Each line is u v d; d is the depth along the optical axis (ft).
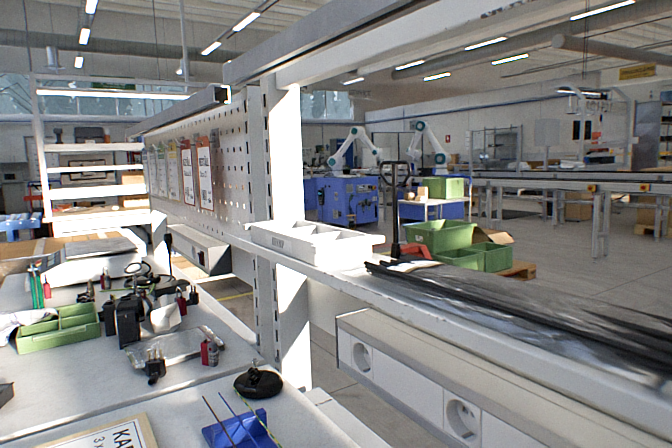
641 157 28.865
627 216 25.885
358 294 1.296
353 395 7.758
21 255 8.542
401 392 1.642
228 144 3.030
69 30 41.105
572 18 30.501
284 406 2.253
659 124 27.809
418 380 1.553
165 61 45.819
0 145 38.297
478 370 1.460
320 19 1.484
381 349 1.721
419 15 1.450
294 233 2.077
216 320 3.499
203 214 3.738
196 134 3.657
